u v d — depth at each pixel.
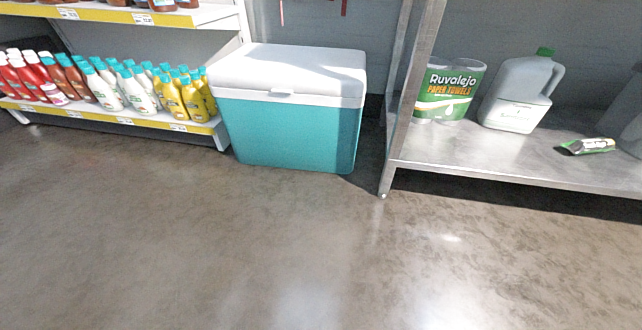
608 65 0.940
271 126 0.801
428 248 0.690
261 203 0.799
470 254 0.680
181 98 0.885
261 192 0.838
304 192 0.845
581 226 0.770
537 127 0.882
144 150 1.000
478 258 0.671
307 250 0.672
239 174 0.906
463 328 0.537
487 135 0.826
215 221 0.737
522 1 0.854
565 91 1.031
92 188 0.826
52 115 1.061
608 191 0.646
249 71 0.698
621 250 0.707
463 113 0.833
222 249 0.666
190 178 0.880
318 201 0.815
